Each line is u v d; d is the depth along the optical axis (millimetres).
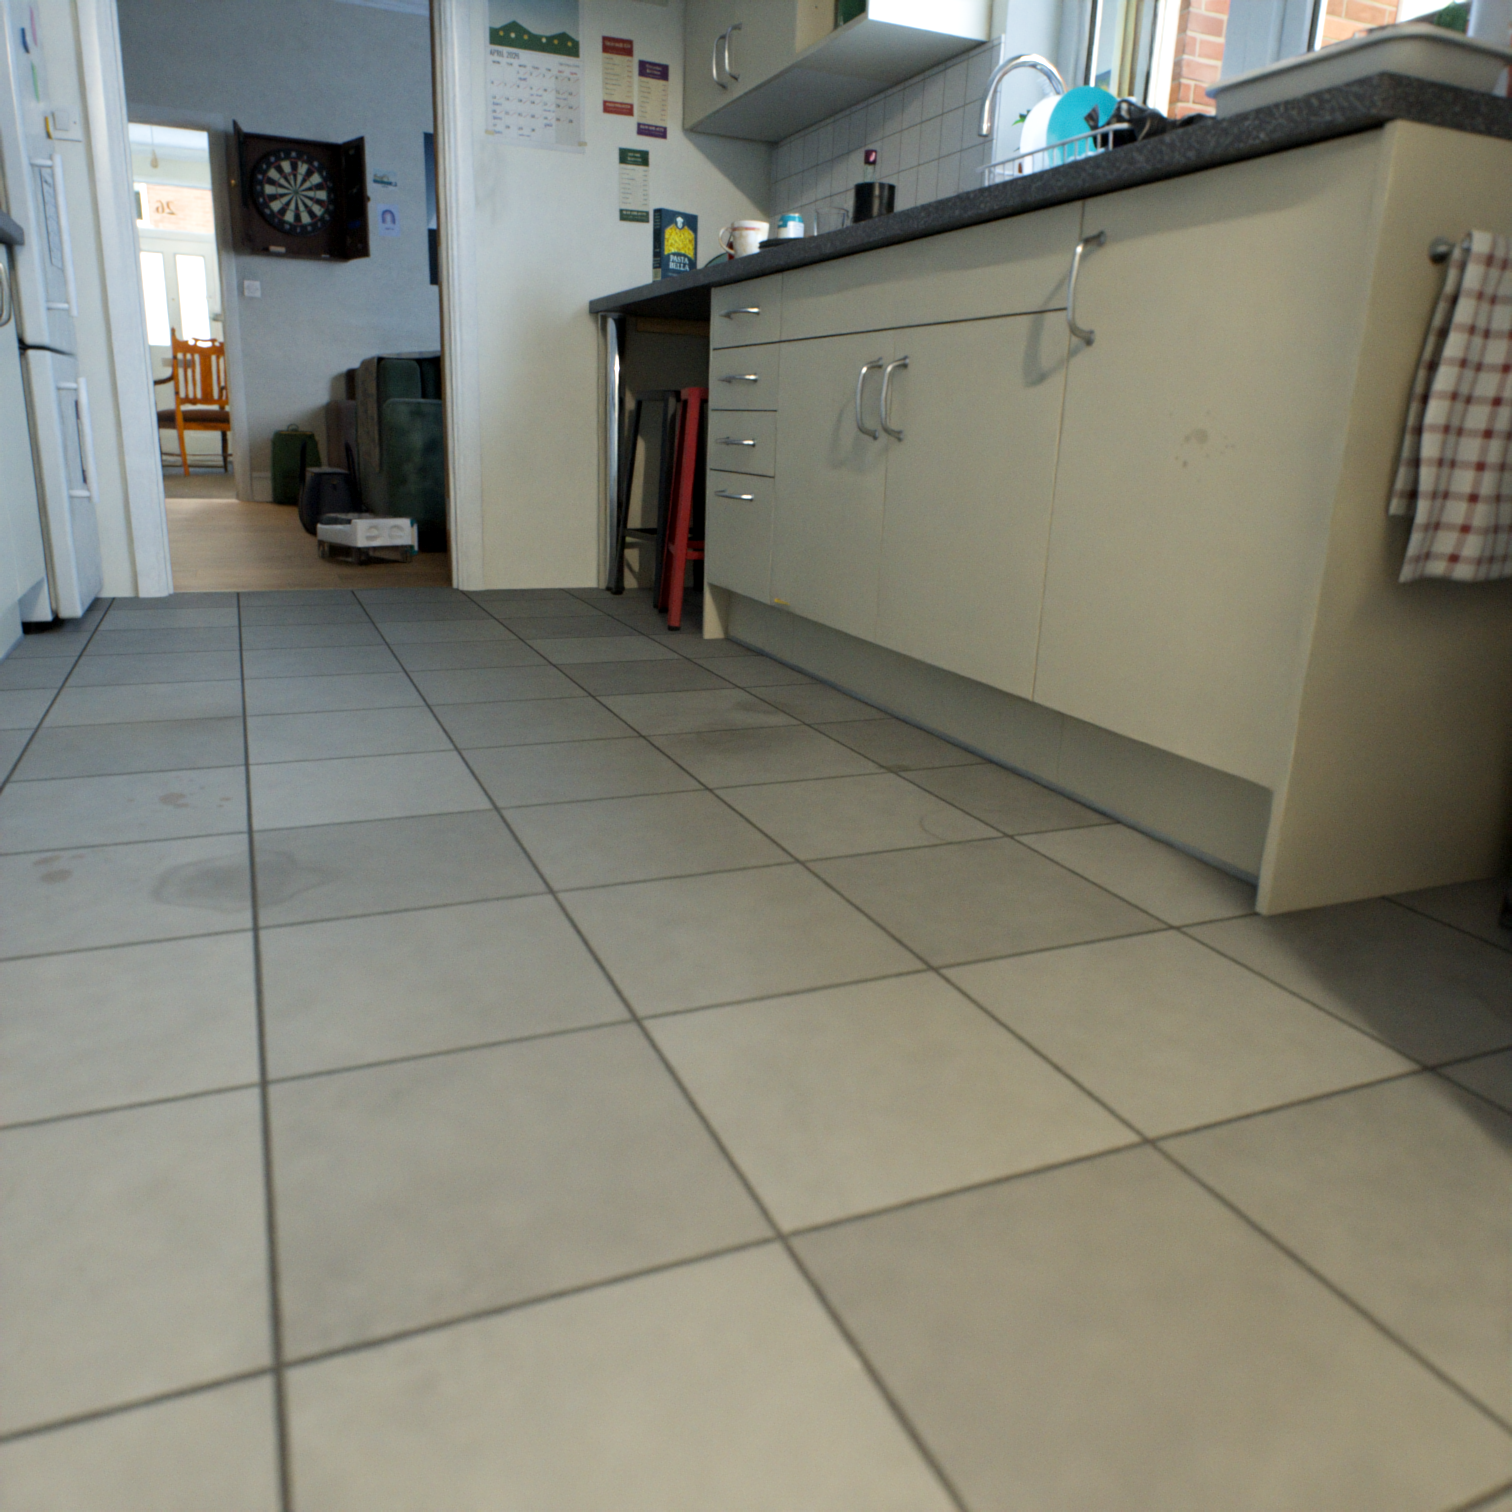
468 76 3395
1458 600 1401
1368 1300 783
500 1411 670
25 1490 611
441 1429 657
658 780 1858
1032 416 1760
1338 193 1254
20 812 1608
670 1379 697
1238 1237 840
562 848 1549
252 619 3126
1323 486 1299
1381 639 1367
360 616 3233
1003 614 1864
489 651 2821
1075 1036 1113
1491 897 1500
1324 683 1348
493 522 3775
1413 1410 695
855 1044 1084
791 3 2929
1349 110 1191
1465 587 1400
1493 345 1234
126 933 1254
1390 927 1394
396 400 4527
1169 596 1527
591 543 3920
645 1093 992
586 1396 683
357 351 7039
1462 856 1535
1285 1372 720
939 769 1977
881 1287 778
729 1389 691
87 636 2820
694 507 3870
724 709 2336
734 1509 615
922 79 2973
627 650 2897
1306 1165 927
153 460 3352
